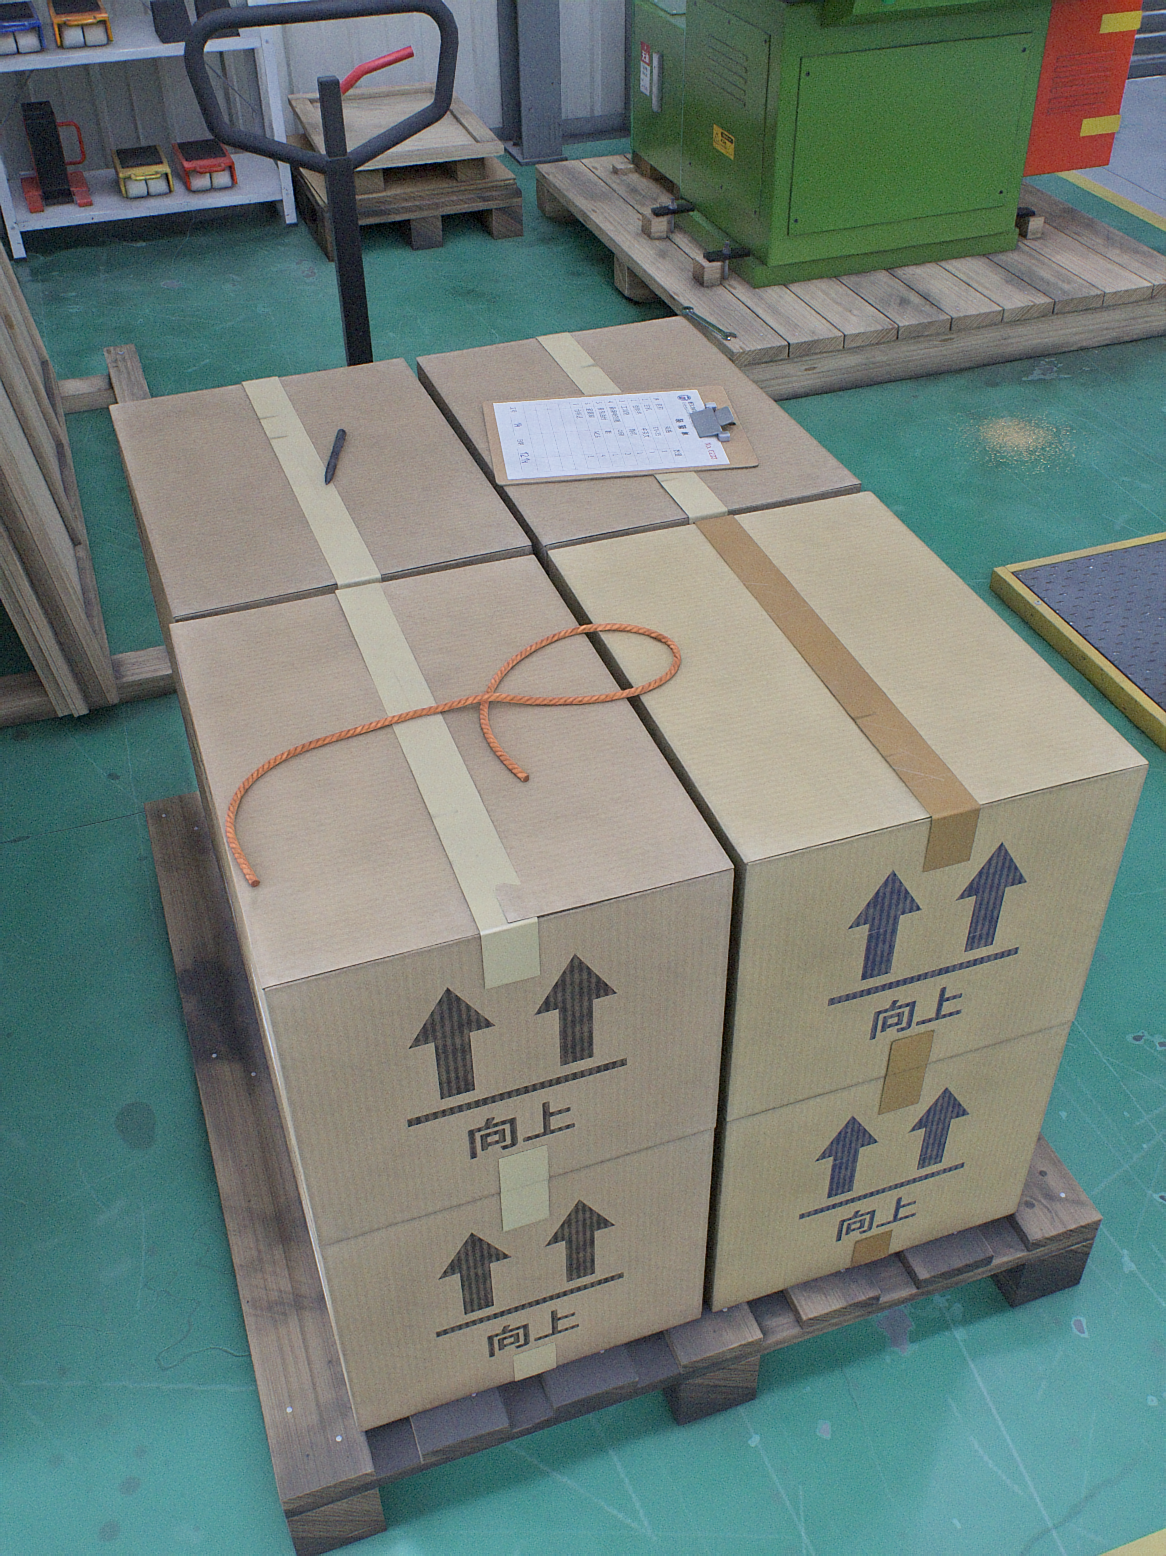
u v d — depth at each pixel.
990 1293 1.884
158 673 2.870
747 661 1.491
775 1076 1.464
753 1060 1.435
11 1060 2.196
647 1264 1.593
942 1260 1.757
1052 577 3.101
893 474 3.563
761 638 1.522
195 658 1.507
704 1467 1.717
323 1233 1.367
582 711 1.431
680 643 1.517
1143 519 3.384
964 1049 1.544
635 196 4.648
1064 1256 1.826
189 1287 1.904
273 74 4.636
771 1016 1.401
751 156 3.939
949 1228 1.773
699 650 1.507
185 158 4.801
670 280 4.105
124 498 3.515
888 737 1.391
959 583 1.600
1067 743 1.383
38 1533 1.668
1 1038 2.230
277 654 1.511
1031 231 4.305
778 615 1.553
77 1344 1.845
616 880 1.246
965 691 1.448
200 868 2.300
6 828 2.600
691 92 4.204
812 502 1.740
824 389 3.899
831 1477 1.706
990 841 1.351
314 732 1.409
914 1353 1.822
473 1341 1.568
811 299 3.988
